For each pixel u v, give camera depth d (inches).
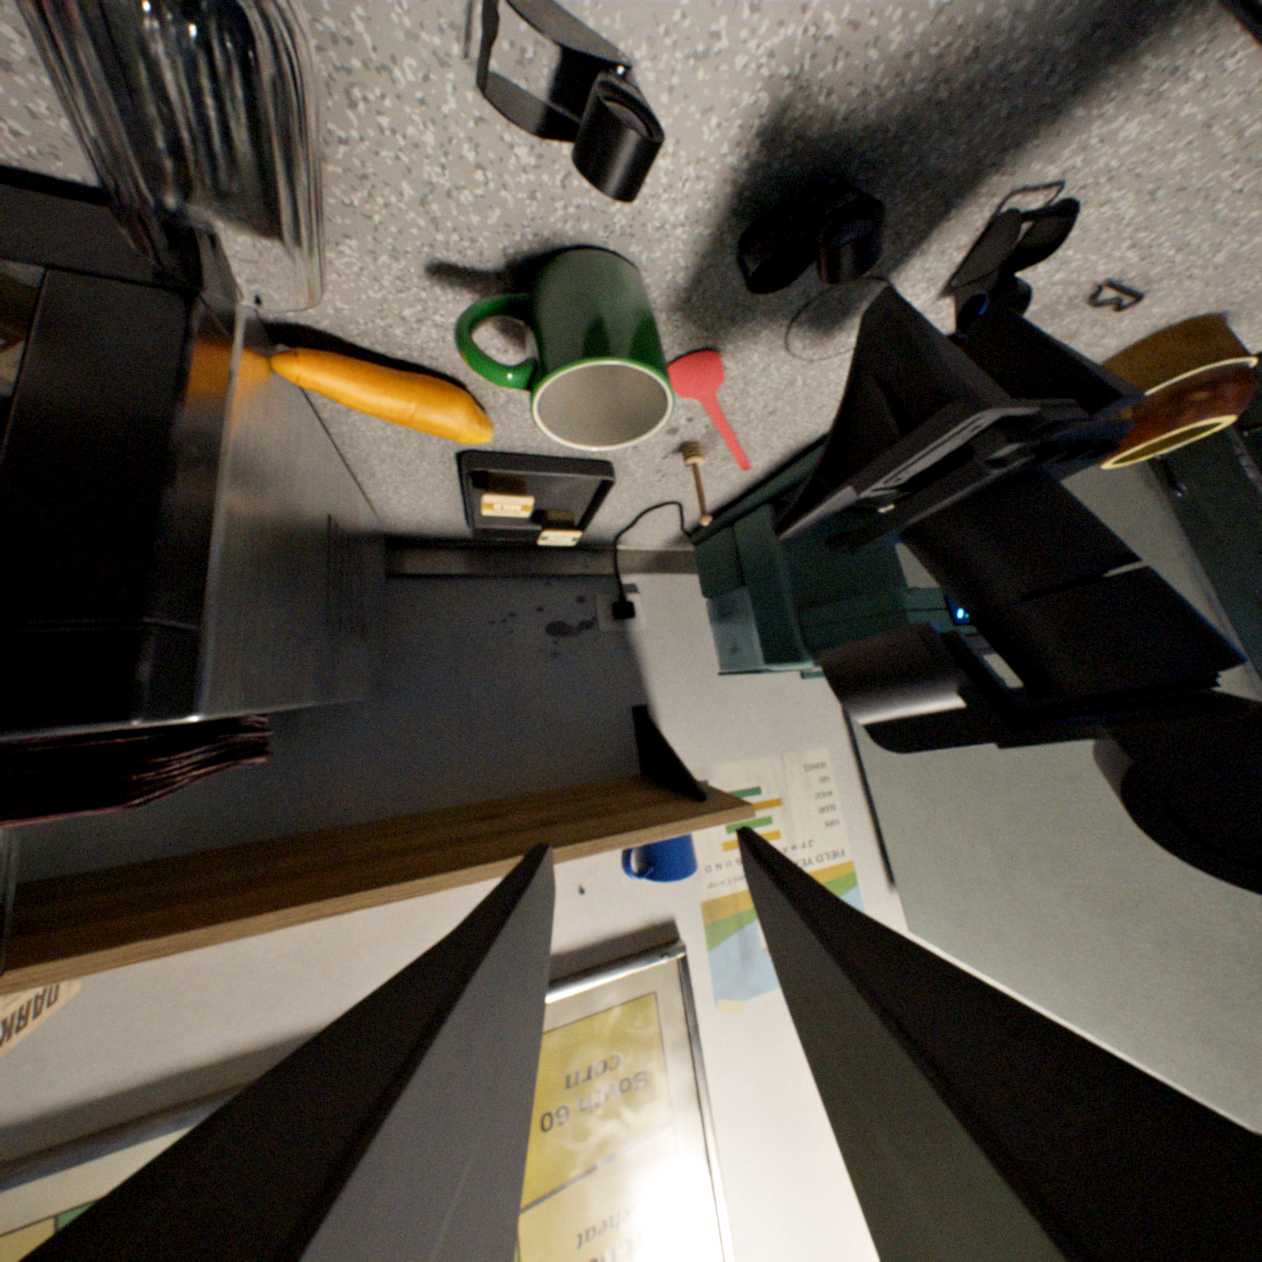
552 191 7.30
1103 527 5.89
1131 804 5.15
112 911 13.25
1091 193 8.09
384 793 20.85
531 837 16.51
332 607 12.31
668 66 5.90
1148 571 5.61
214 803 18.73
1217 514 17.72
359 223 7.55
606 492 17.94
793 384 13.00
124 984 16.41
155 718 5.32
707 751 27.02
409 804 21.06
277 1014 17.52
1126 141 7.28
